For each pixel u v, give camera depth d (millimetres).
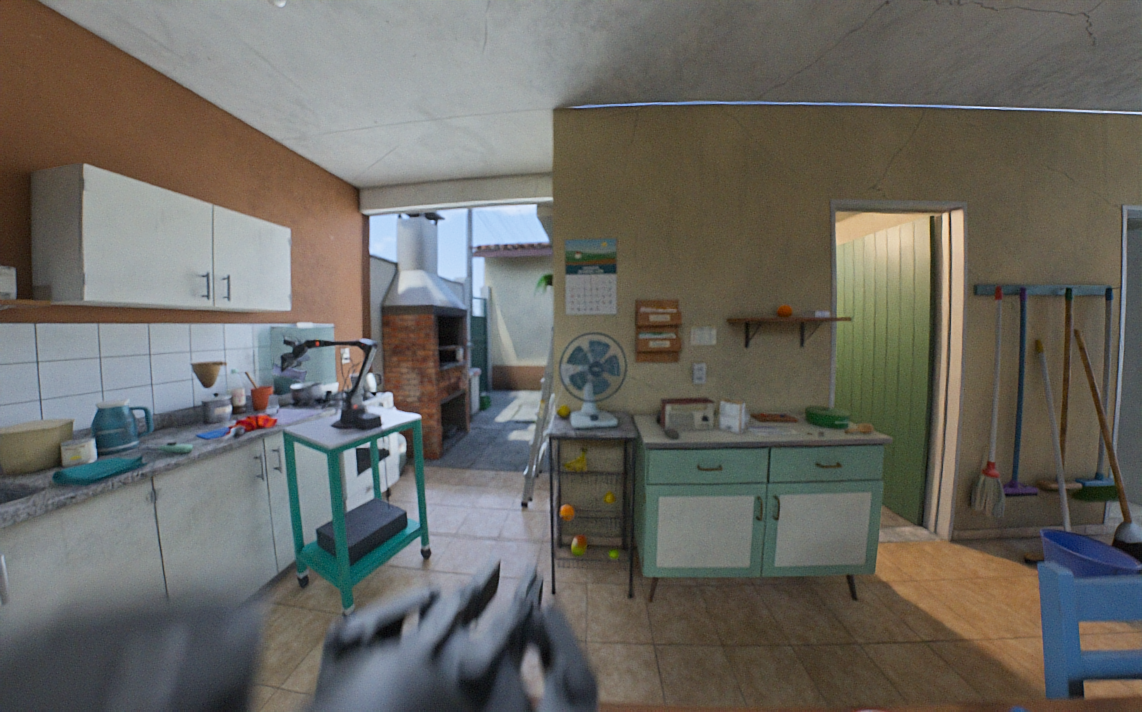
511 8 1065
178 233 1124
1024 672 895
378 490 1734
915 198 1512
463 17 1092
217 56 1158
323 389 2092
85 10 910
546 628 135
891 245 1877
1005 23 1017
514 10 1073
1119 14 933
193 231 1175
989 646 991
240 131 1556
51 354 929
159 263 1066
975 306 1506
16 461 786
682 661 1045
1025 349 1490
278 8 995
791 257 1576
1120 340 1441
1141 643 930
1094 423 1470
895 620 1133
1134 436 1714
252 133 1621
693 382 1627
